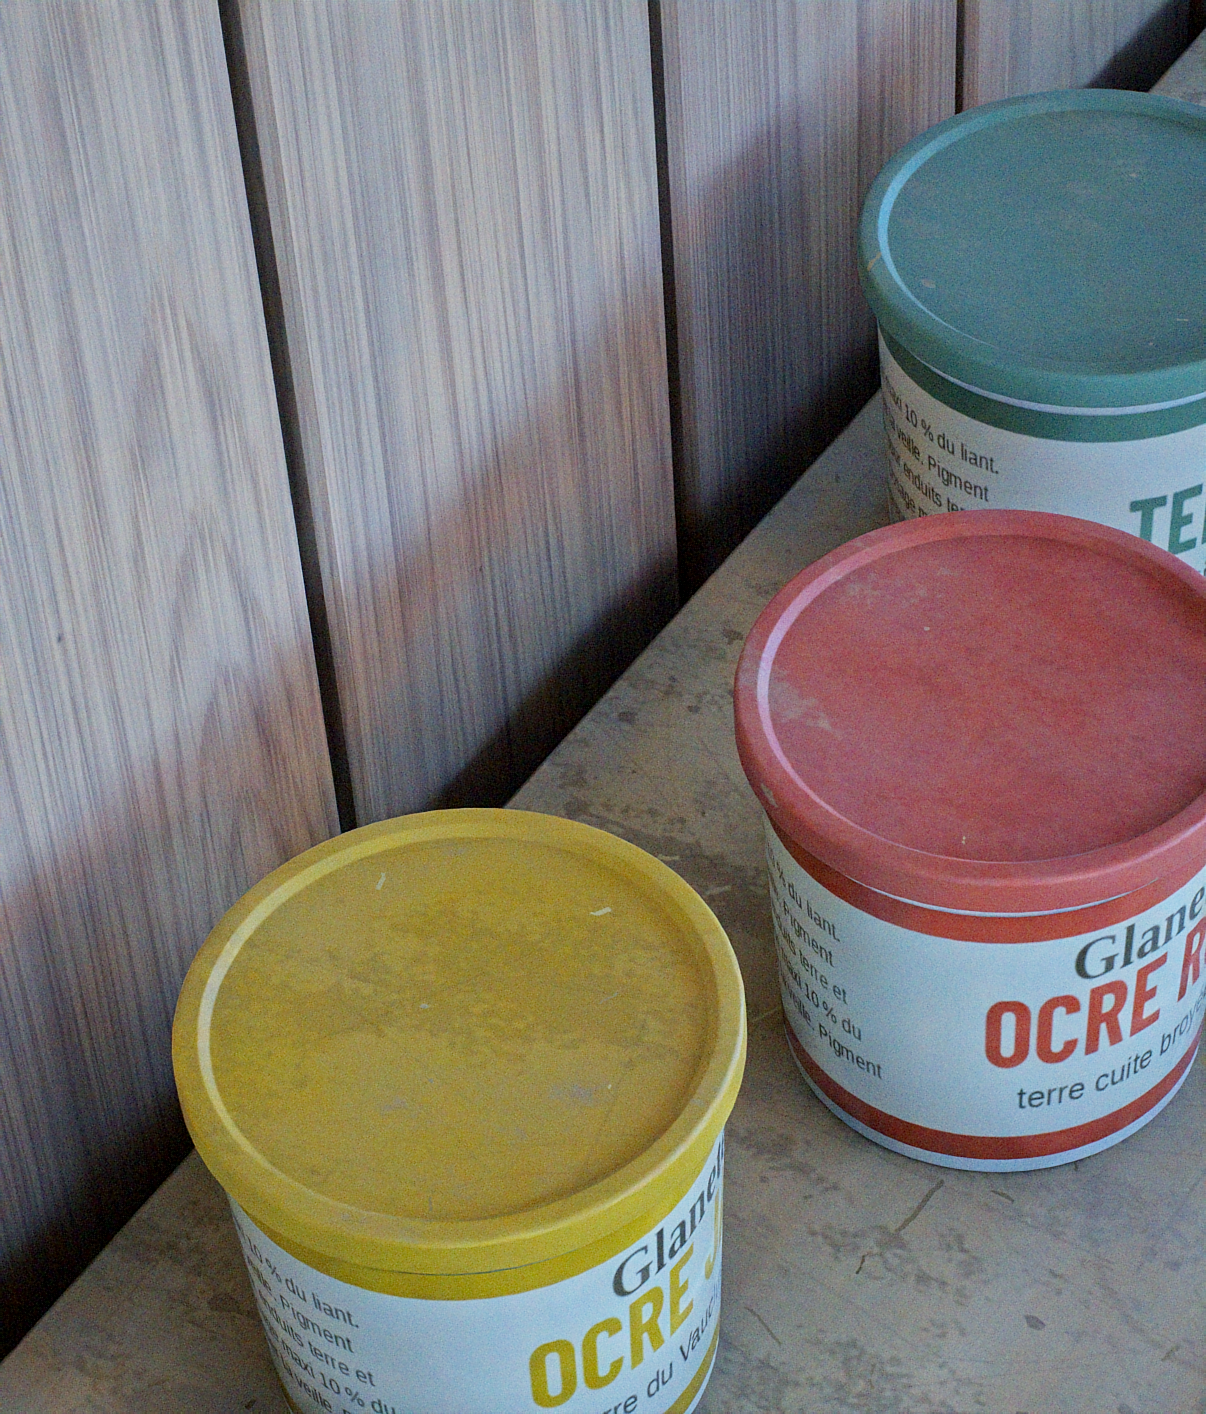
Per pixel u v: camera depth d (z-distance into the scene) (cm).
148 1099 84.0
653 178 88.4
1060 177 88.9
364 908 73.7
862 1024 78.5
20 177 68.0
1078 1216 79.8
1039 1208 80.1
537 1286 69.6
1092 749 75.7
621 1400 73.6
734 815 88.6
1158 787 74.8
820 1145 81.6
